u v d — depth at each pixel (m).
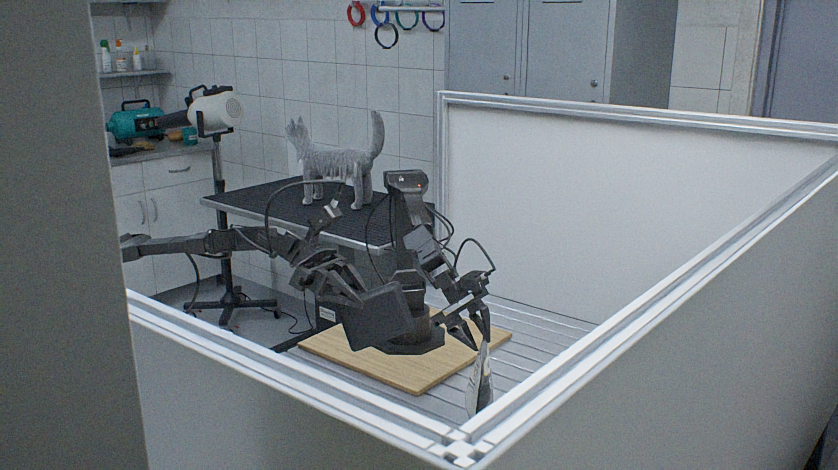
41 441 0.417
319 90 3.620
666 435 0.672
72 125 0.396
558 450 0.487
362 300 1.229
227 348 0.569
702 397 0.745
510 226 2.173
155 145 4.204
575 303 2.092
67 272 0.409
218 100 3.583
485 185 2.196
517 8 2.287
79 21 0.388
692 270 0.722
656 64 2.362
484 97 2.090
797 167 1.643
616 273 1.988
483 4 2.360
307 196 3.105
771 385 1.016
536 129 2.042
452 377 1.772
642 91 2.320
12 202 0.381
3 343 0.391
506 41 2.336
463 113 2.186
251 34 3.860
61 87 0.387
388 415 0.468
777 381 1.045
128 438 0.459
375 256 3.630
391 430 0.447
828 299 1.271
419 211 1.703
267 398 0.506
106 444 0.448
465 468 0.411
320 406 0.474
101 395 0.439
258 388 0.511
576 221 2.029
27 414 0.408
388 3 3.200
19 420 0.406
